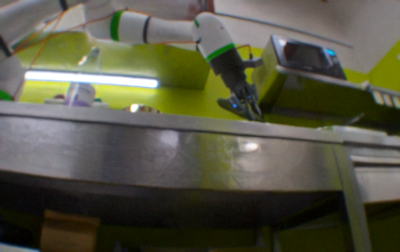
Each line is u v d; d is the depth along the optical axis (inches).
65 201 42.22
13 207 39.09
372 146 31.37
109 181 20.38
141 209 44.64
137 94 58.71
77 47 48.46
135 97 58.17
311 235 49.06
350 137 29.97
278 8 94.00
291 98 59.47
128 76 57.44
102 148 21.72
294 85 55.12
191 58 53.00
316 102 60.75
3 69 25.00
